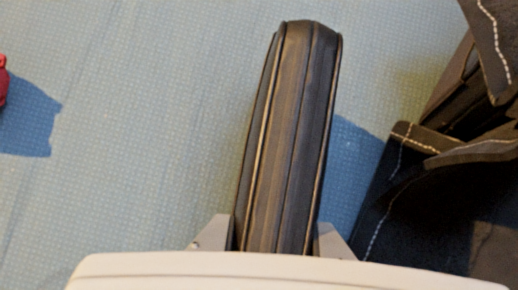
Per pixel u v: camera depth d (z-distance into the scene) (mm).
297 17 396
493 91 292
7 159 357
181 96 376
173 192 364
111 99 371
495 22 298
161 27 384
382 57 397
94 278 94
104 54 377
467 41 347
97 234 354
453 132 363
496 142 298
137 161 365
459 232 341
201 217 363
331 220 371
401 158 375
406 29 403
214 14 390
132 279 93
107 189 360
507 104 296
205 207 364
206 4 391
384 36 400
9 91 365
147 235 357
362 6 403
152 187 363
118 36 380
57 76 371
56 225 353
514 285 327
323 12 399
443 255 340
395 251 347
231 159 372
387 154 375
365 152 382
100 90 372
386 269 99
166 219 360
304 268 97
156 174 365
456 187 343
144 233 357
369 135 385
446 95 339
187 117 374
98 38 378
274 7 396
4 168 356
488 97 316
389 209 348
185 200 364
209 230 272
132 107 372
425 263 342
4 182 354
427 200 346
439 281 98
